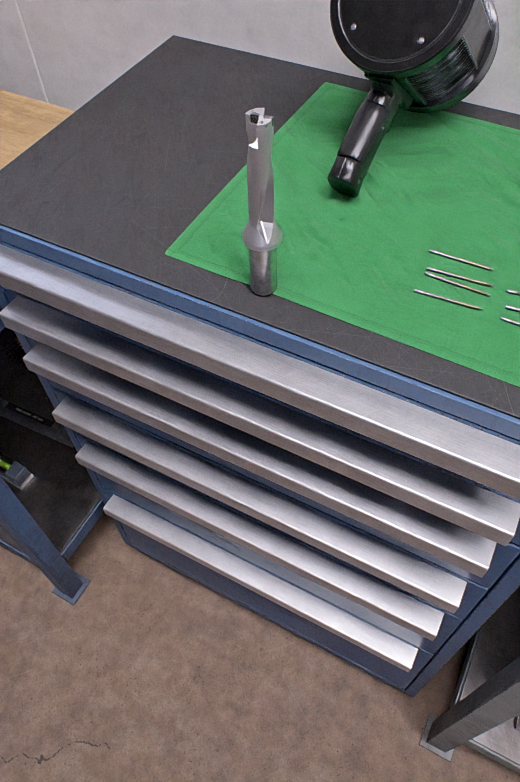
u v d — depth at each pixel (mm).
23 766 1211
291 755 1211
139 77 813
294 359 559
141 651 1333
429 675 1054
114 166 695
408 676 1116
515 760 1043
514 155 687
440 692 1271
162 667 1313
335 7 588
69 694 1286
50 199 662
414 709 1253
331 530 768
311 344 535
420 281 572
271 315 552
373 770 1192
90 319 619
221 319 570
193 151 709
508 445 500
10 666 1322
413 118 737
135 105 772
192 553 1086
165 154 706
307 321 547
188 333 581
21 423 1472
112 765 1208
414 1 556
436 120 733
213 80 804
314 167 683
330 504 668
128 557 1460
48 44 1017
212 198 656
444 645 917
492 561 660
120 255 605
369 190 656
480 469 491
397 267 584
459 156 688
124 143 722
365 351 525
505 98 738
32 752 1225
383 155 693
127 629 1361
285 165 686
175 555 1274
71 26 967
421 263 587
